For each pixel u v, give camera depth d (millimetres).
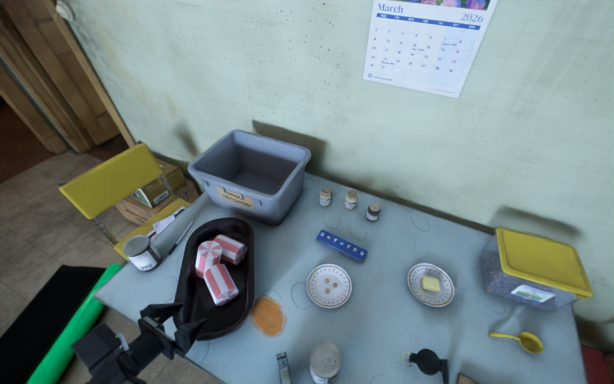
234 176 1203
